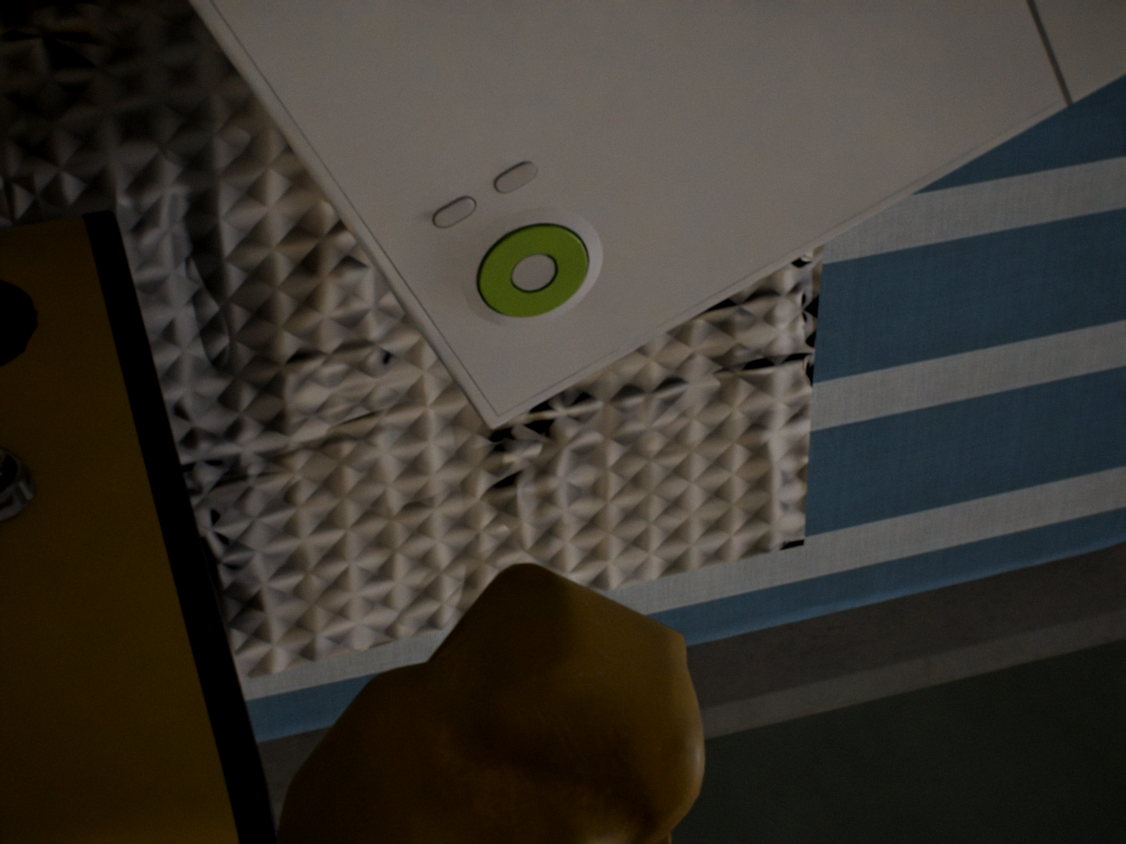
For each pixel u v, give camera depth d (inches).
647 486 15.81
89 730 10.02
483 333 11.82
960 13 11.44
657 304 12.03
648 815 5.97
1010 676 68.50
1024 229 15.41
